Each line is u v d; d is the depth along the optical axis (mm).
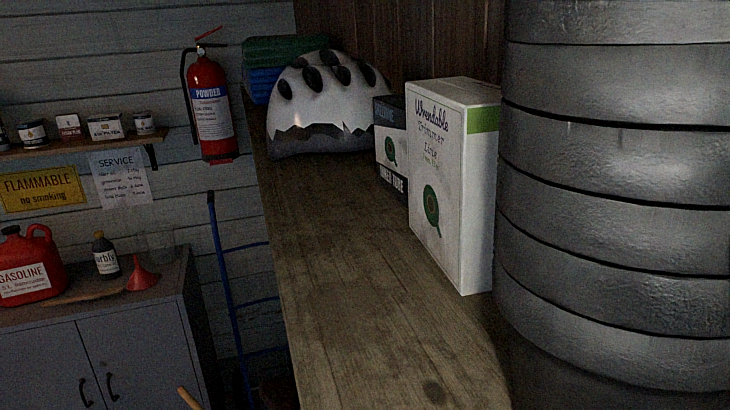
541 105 134
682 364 134
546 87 130
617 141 119
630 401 150
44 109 1781
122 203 1981
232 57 1895
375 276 349
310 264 372
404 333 286
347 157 644
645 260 126
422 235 387
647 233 123
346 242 404
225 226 2144
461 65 569
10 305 1699
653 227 122
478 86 328
